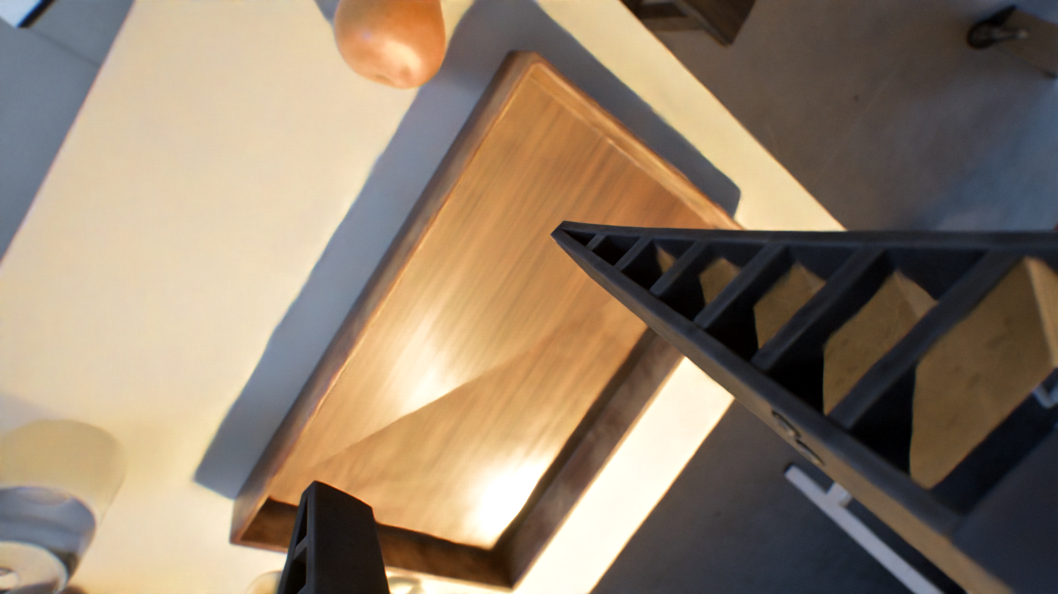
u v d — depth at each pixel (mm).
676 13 877
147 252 388
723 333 71
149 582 488
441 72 414
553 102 446
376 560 107
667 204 525
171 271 398
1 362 383
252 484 460
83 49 895
